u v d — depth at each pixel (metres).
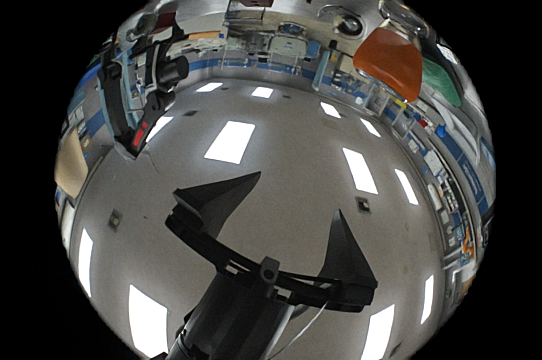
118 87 0.129
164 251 1.094
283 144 2.606
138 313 0.423
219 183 0.100
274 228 1.586
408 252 1.584
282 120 3.238
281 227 1.609
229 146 2.284
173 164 1.829
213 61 4.351
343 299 0.060
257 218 1.622
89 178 0.873
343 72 4.016
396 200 2.371
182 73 0.187
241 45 3.356
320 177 2.255
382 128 5.711
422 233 1.920
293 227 1.636
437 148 1.172
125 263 0.759
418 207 2.461
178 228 0.084
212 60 4.242
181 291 0.894
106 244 0.711
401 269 1.369
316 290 0.077
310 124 3.427
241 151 2.259
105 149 1.317
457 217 1.277
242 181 0.113
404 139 4.215
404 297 1.007
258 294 0.053
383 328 0.704
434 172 2.581
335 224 0.122
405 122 5.244
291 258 1.396
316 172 2.309
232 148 2.266
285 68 4.698
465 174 0.527
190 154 2.021
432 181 2.670
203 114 2.874
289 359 0.565
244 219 1.581
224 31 1.451
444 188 2.060
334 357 0.528
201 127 2.524
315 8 0.114
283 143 2.626
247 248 1.380
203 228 0.087
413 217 2.175
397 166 3.431
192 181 1.732
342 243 0.097
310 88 5.322
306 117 3.675
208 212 0.086
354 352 0.521
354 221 1.842
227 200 0.103
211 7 0.108
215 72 4.831
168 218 0.086
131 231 1.042
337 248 0.101
